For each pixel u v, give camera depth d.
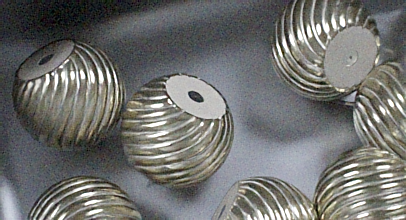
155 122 0.661
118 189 0.676
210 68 0.773
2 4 0.708
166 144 0.660
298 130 0.756
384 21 0.779
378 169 0.651
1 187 0.742
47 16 0.749
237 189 0.668
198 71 0.772
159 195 0.743
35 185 0.748
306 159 0.749
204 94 0.694
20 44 0.774
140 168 0.685
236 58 0.774
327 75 0.687
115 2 0.755
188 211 0.738
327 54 0.679
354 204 0.644
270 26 0.781
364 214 0.641
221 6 0.782
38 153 0.755
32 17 0.744
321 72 0.684
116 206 0.657
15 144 0.758
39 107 0.673
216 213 0.697
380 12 0.782
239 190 0.661
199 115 0.667
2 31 0.755
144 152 0.668
